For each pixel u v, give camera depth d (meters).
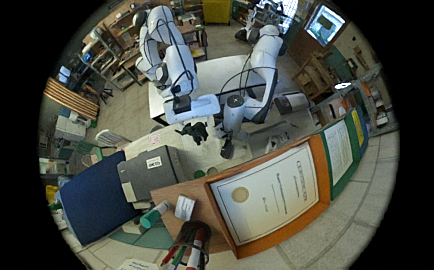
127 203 0.584
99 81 1.841
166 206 0.206
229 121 0.431
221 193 0.228
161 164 0.526
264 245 0.175
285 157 0.238
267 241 0.186
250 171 0.234
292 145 0.240
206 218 0.223
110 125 1.573
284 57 1.805
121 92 1.685
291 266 0.082
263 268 0.113
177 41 0.292
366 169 0.130
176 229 0.216
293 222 0.207
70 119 0.821
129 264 0.101
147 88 1.666
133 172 0.518
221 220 0.204
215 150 0.715
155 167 0.524
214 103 0.348
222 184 0.231
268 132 0.661
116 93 1.690
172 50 0.228
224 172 0.239
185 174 0.694
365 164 0.151
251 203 0.224
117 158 0.662
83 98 0.974
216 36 1.899
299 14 0.623
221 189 0.229
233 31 1.955
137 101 1.630
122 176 0.525
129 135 1.535
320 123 0.907
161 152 0.535
